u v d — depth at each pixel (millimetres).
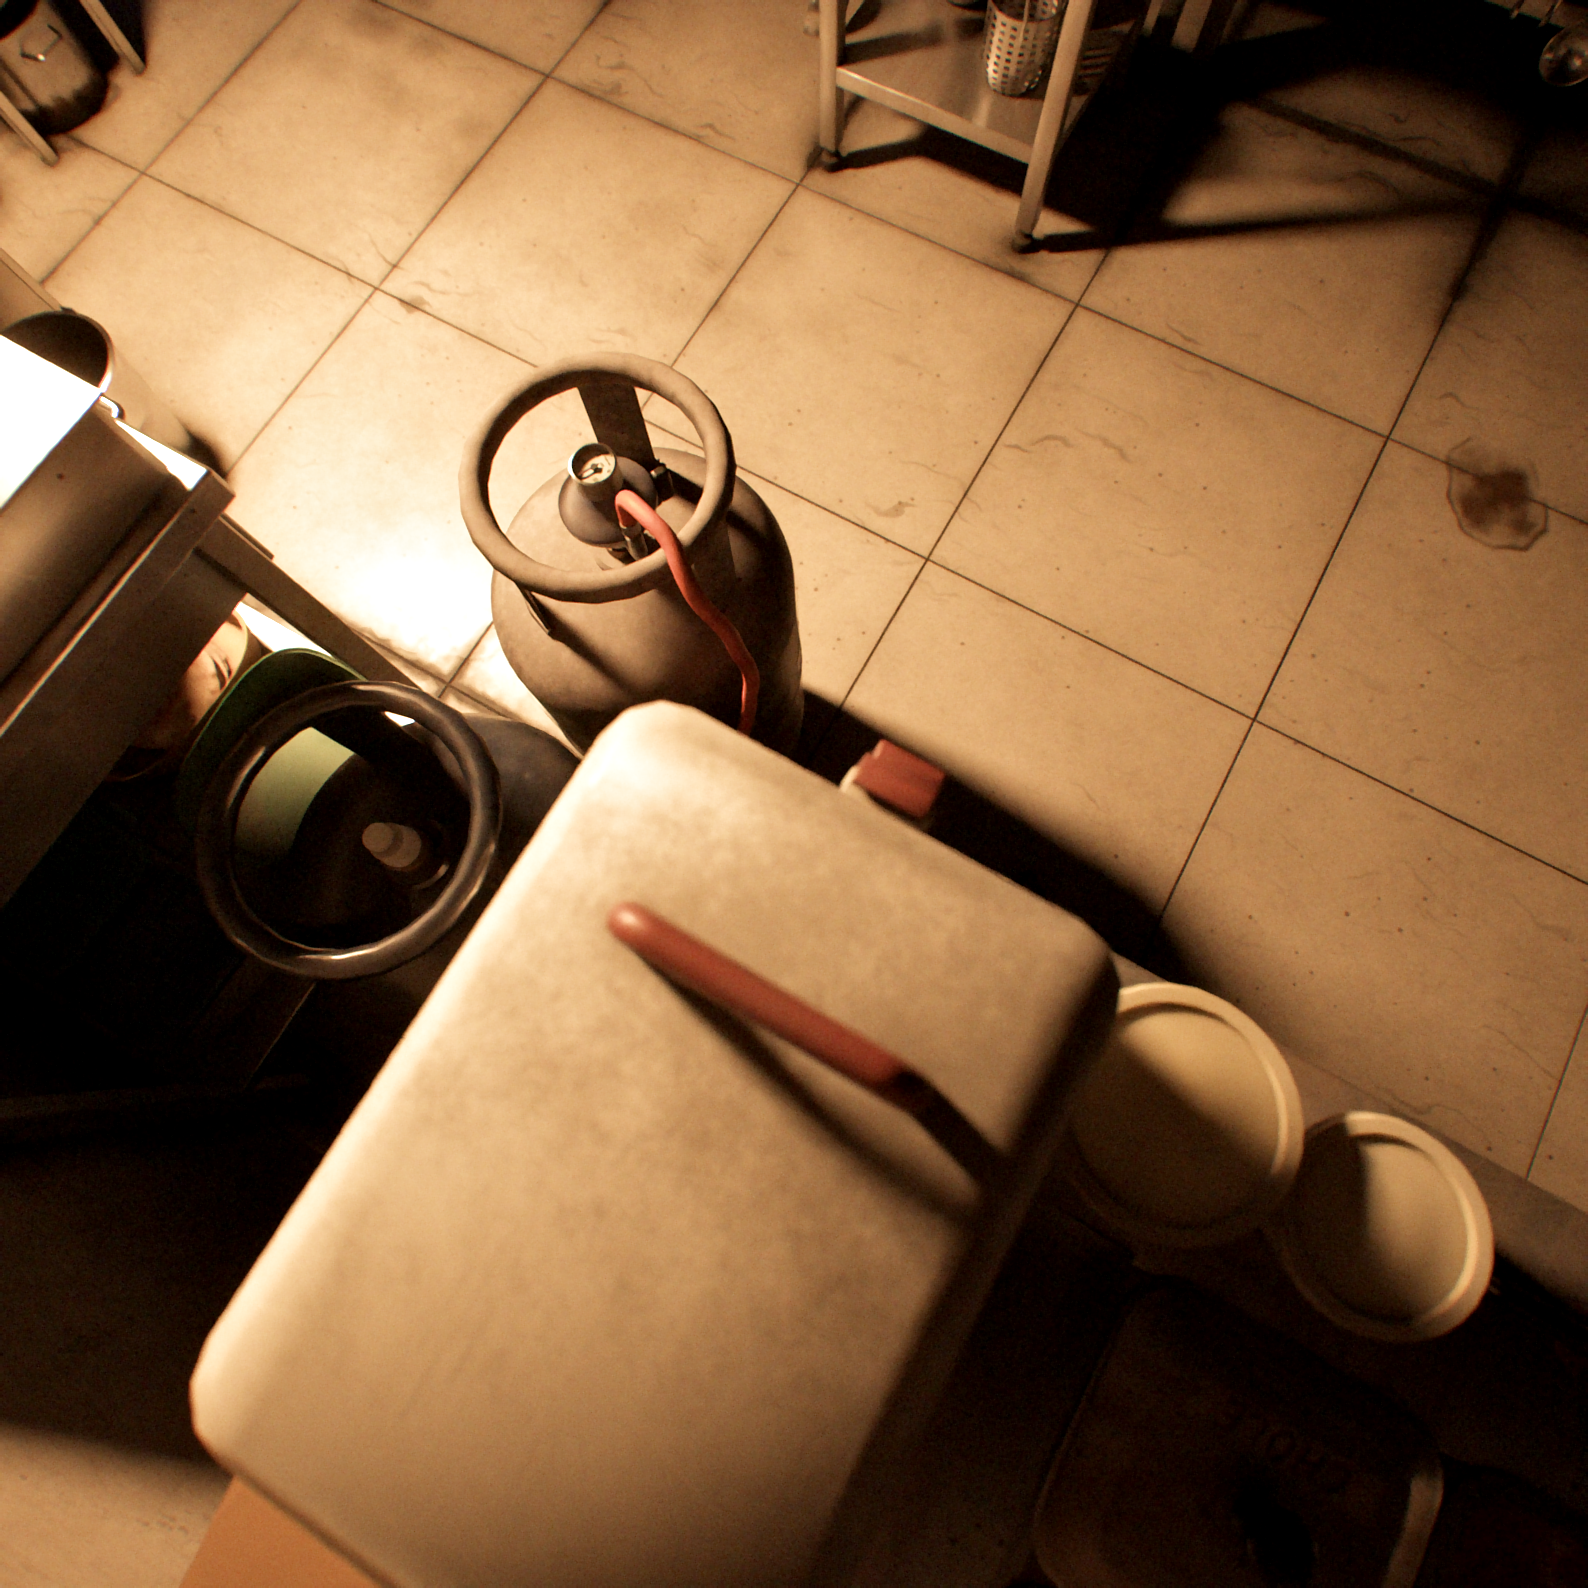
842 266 1685
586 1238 308
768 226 1714
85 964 1114
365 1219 312
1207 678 1458
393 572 1554
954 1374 467
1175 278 1654
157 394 1663
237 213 1764
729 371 1635
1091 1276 477
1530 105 1727
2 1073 977
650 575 724
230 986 1109
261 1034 1167
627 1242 307
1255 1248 481
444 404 1637
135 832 1221
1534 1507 445
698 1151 314
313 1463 293
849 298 1667
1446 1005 1319
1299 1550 404
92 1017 1230
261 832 1190
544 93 1816
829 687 1475
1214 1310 468
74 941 1092
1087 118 1754
